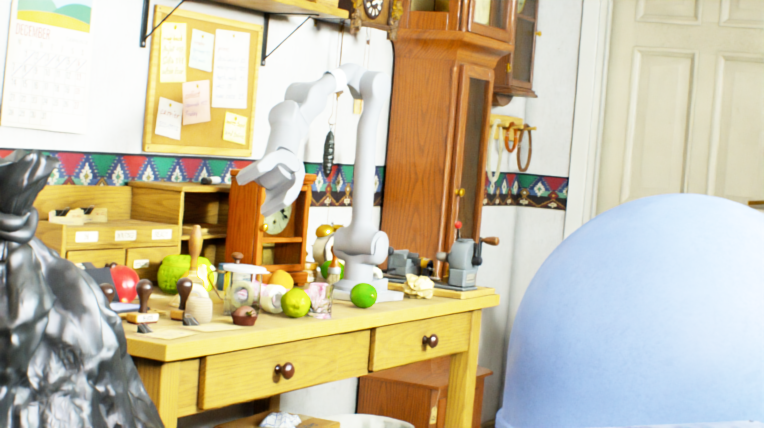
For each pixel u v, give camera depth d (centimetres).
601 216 180.8
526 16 491.1
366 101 306.9
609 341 164.8
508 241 528.1
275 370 256.6
